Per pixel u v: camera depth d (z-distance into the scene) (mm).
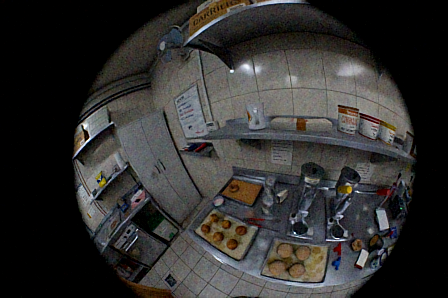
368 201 339
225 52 381
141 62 401
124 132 582
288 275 231
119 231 332
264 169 817
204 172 1306
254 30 216
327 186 590
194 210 1667
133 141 718
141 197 813
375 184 337
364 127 210
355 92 230
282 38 243
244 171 900
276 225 491
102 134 378
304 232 395
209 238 464
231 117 694
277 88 457
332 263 188
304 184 460
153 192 1007
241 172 925
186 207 1530
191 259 859
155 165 1038
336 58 178
